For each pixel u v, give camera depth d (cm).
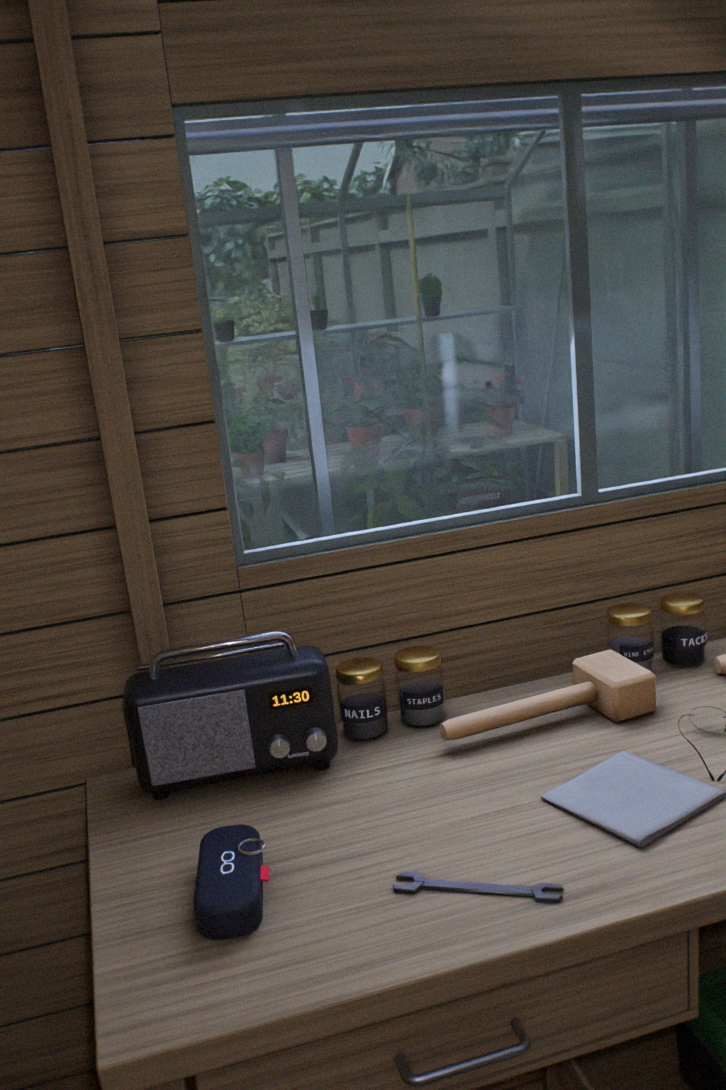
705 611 163.9
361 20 127.3
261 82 125.9
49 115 116.3
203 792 129.5
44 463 130.0
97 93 121.1
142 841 119.6
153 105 123.1
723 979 154.0
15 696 136.3
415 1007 92.6
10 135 119.6
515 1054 95.1
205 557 138.9
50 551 132.9
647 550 158.0
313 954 96.9
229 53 124.0
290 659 128.7
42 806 141.1
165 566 137.6
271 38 124.9
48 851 143.0
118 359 125.1
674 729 132.8
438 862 109.5
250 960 96.9
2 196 121.0
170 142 124.7
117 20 119.7
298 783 129.3
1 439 127.8
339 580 145.1
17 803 140.0
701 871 103.0
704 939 181.5
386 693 151.6
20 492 130.0
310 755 129.7
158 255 127.6
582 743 131.8
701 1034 148.7
